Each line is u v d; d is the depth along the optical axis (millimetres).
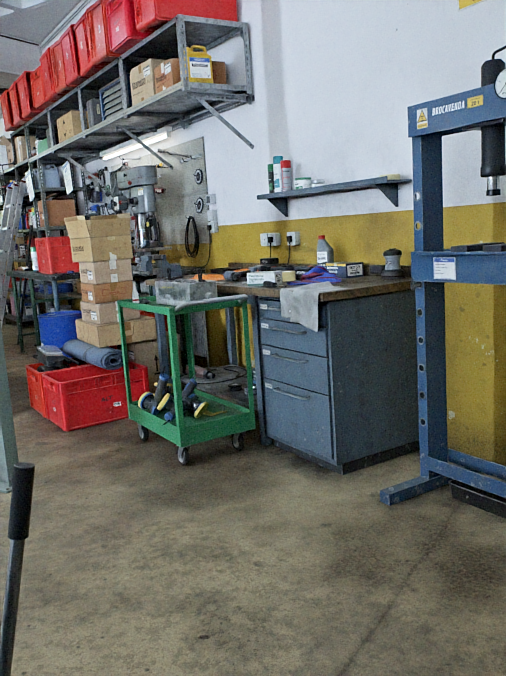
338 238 3854
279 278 3438
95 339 4484
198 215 5260
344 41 3577
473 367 3146
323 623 1967
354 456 3118
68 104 6466
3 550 2578
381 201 3510
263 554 2403
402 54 3243
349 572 2242
